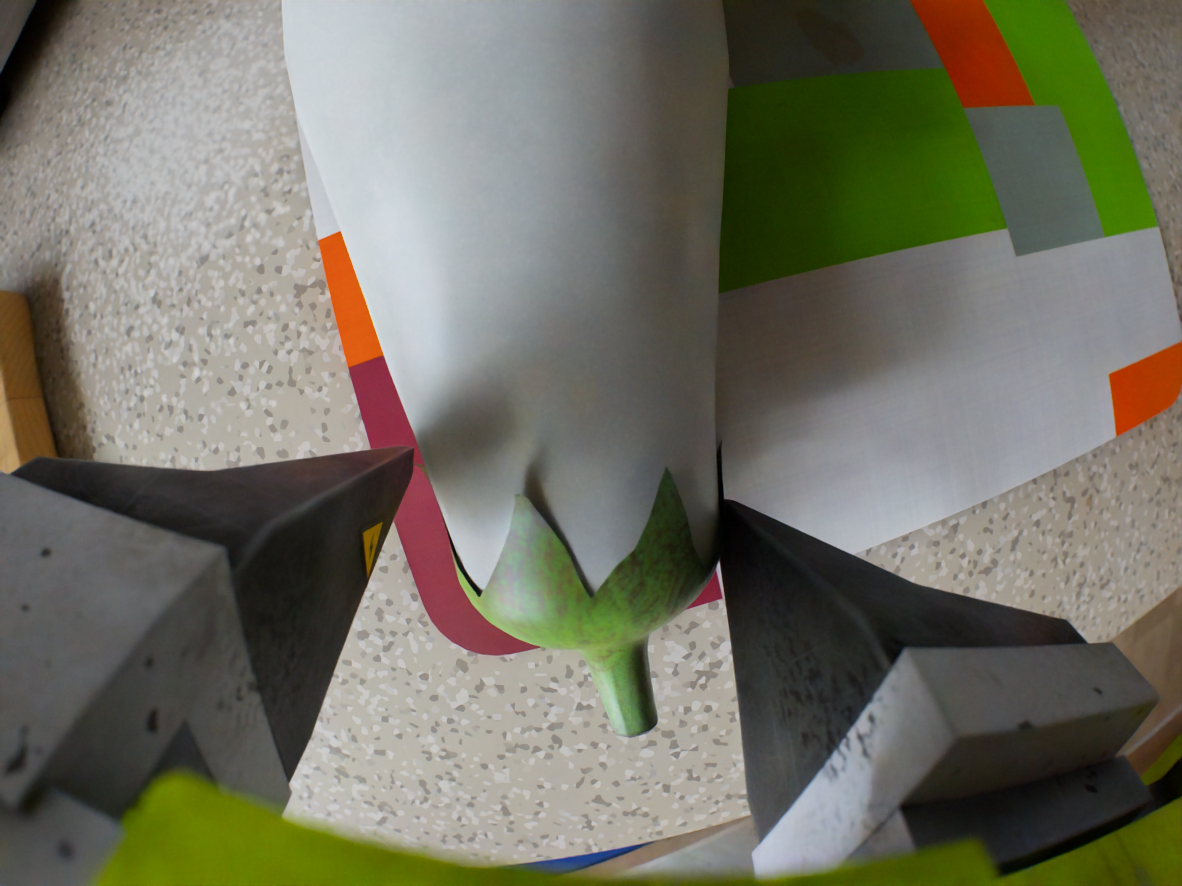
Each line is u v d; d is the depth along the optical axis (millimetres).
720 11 65
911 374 122
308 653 59
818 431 124
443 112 55
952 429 123
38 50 122
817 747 52
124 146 125
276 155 125
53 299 130
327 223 123
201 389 131
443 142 57
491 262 63
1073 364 120
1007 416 122
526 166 58
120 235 128
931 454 123
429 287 66
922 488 124
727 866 224
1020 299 119
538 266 63
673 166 64
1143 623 1045
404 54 52
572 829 138
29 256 129
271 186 126
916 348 121
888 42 114
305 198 126
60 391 132
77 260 129
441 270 65
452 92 54
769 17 115
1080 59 110
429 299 67
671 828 138
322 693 65
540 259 63
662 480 75
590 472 73
